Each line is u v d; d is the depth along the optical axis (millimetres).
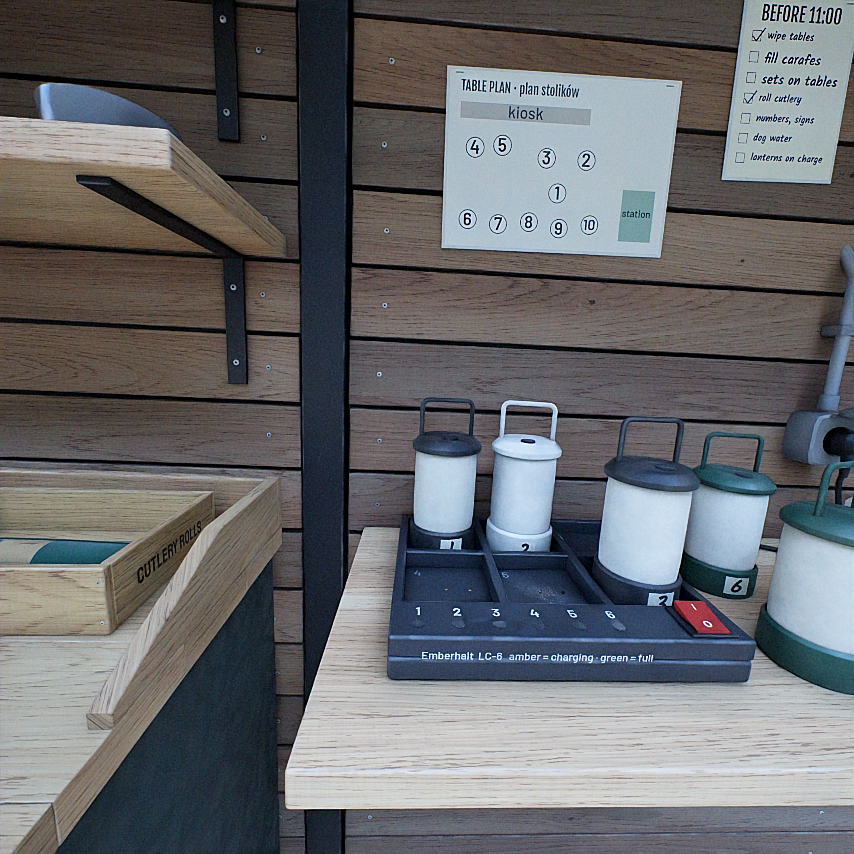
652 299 556
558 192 523
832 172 535
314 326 532
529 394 574
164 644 291
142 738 288
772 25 499
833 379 561
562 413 583
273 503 505
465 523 463
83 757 225
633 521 365
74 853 232
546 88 500
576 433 585
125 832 274
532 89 500
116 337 535
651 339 566
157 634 283
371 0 478
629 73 504
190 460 568
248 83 488
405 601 347
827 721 297
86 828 240
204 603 345
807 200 540
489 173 515
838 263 558
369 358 555
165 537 391
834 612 321
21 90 480
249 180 518
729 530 443
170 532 400
